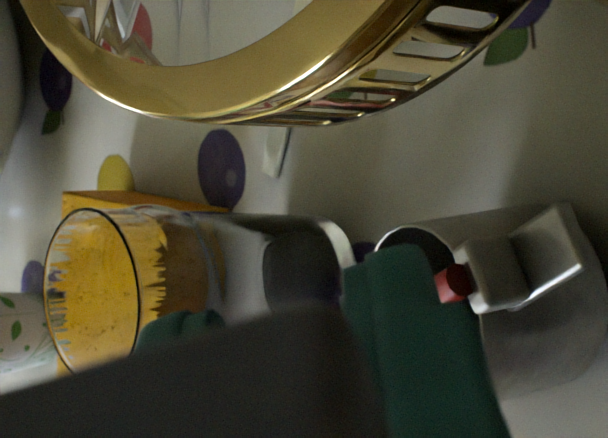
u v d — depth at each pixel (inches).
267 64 11.99
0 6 33.22
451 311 5.13
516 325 19.14
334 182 25.99
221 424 2.16
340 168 25.84
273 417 2.12
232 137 28.43
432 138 23.91
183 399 2.30
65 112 33.79
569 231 17.52
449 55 23.50
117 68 13.89
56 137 34.19
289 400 2.17
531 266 18.26
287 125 13.75
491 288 17.92
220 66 12.51
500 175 22.71
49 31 15.01
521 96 22.26
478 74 22.99
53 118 34.28
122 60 13.80
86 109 32.99
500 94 22.62
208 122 13.39
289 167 27.02
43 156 34.76
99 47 14.14
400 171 24.58
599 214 21.11
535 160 22.09
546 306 19.49
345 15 11.18
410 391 4.61
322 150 26.22
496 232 19.84
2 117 32.97
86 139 33.04
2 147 33.48
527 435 22.45
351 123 25.55
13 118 33.55
